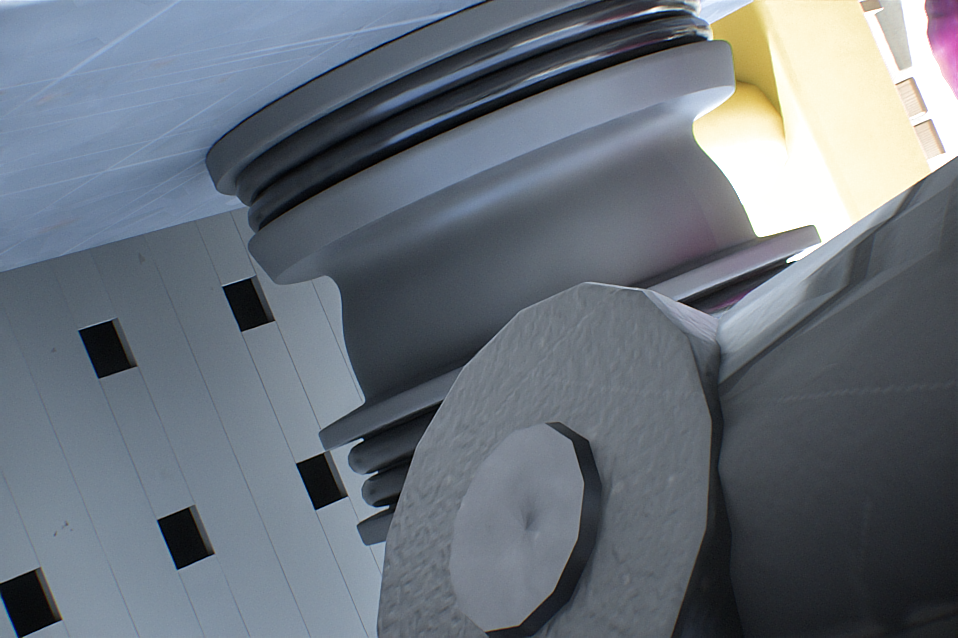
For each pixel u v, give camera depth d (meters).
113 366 0.443
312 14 0.297
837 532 0.058
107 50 0.269
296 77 0.338
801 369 0.059
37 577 0.414
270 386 0.444
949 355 0.055
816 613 0.059
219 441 0.430
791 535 0.059
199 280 0.440
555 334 0.068
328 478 0.474
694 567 0.060
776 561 0.059
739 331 0.063
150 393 0.422
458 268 0.350
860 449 0.057
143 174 0.367
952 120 4.985
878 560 0.057
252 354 0.444
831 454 0.058
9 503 0.392
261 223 0.369
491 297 0.347
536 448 0.066
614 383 0.065
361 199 0.345
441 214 0.351
